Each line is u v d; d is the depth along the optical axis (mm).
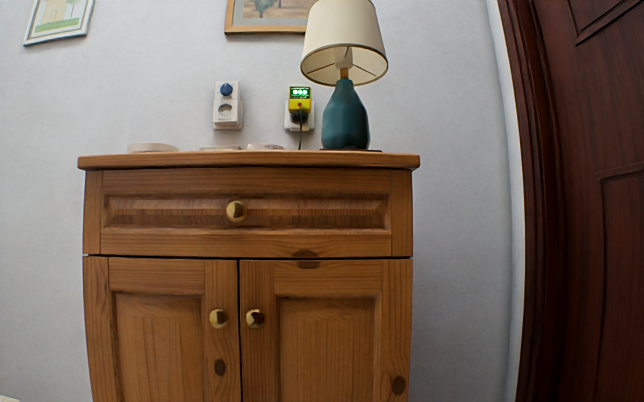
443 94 955
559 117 785
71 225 871
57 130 881
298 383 533
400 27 960
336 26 593
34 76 883
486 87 967
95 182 526
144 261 525
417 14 966
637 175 548
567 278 766
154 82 906
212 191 539
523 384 809
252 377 526
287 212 544
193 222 539
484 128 958
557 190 794
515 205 930
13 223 858
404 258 570
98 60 899
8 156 866
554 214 791
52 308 854
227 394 522
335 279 542
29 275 854
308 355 534
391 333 543
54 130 880
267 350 530
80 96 890
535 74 810
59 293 858
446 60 963
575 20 668
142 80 905
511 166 945
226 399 521
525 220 863
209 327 526
